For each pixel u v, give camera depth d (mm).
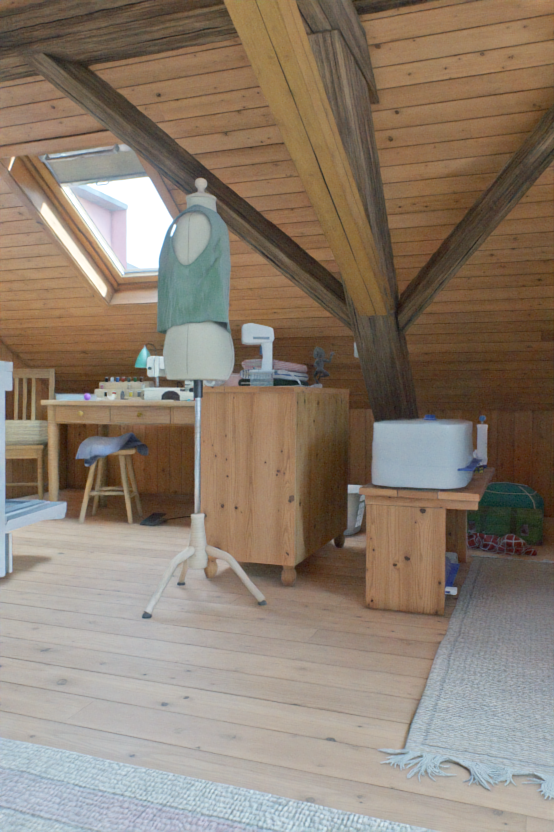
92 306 4527
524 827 1253
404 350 3557
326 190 2399
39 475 4493
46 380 5549
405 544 2514
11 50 2816
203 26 2599
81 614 2466
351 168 2640
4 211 3887
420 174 3132
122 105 2954
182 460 5502
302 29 1941
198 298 2454
